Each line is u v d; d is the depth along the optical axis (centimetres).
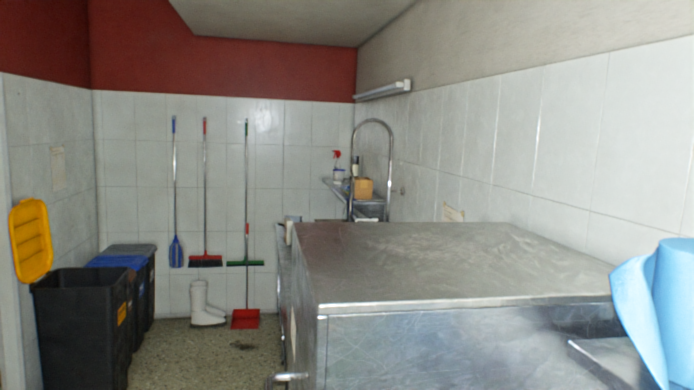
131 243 381.2
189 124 375.4
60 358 252.4
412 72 249.5
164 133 372.6
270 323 392.6
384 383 78.2
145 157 372.6
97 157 365.2
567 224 121.1
